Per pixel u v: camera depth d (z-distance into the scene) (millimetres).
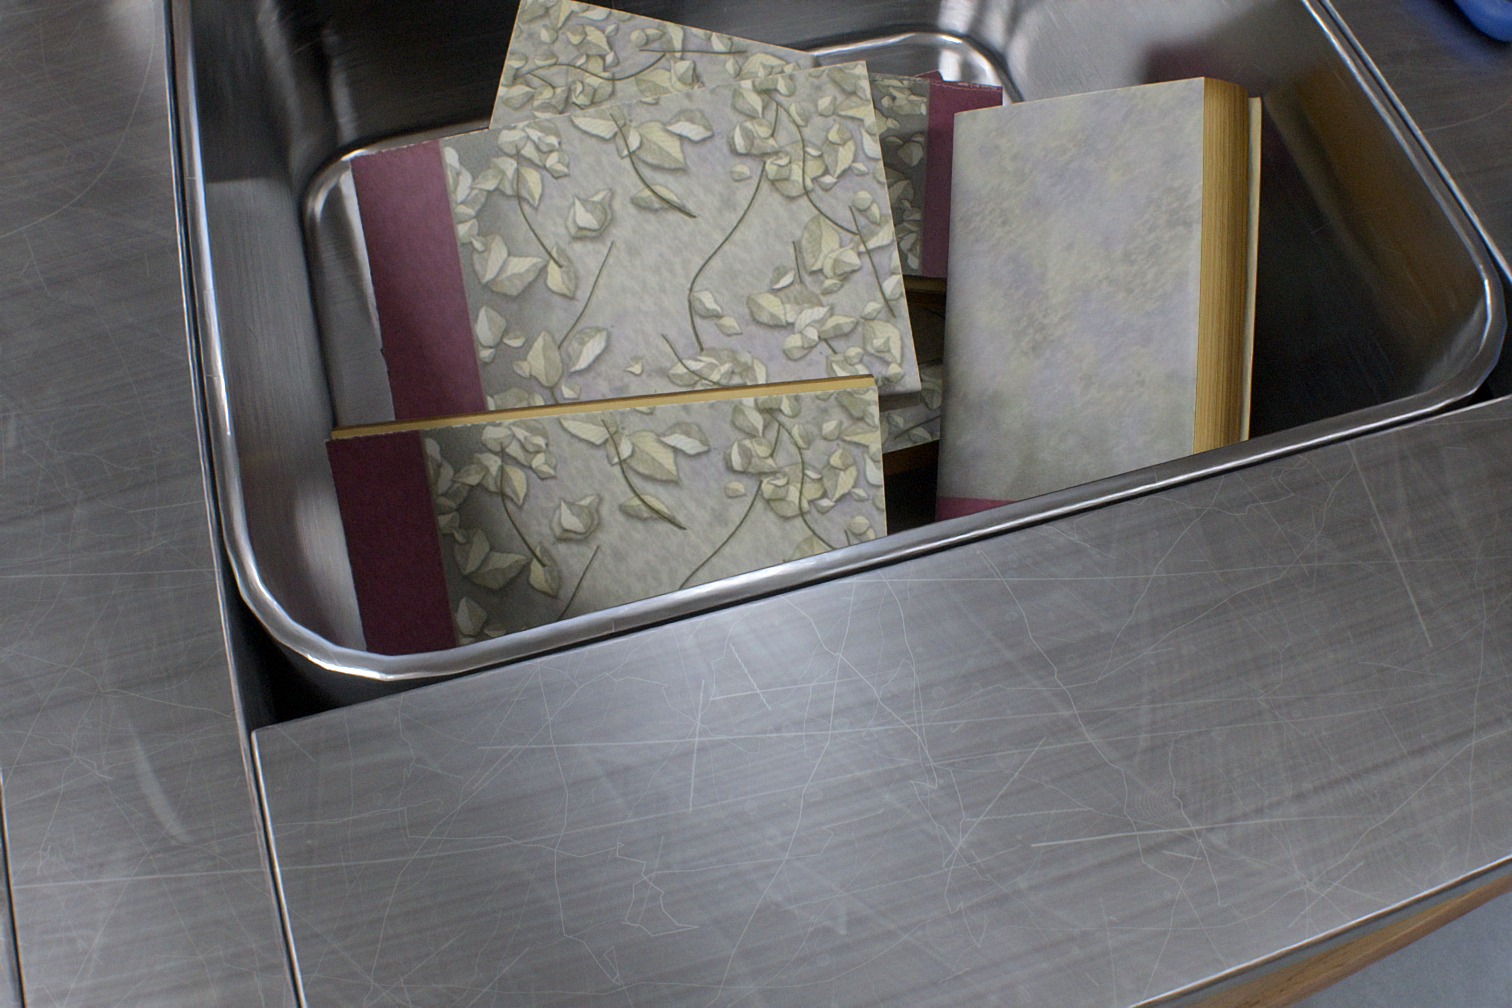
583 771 306
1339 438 350
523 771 305
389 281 470
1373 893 294
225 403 347
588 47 513
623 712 312
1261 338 508
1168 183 458
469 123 656
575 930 290
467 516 456
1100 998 284
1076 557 331
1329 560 332
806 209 467
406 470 450
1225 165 450
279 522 380
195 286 364
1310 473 343
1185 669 318
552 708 312
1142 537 334
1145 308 464
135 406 346
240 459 344
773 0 648
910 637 321
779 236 469
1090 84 587
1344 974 728
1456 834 300
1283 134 457
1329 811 303
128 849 294
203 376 357
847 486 452
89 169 382
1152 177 462
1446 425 350
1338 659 320
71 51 404
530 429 446
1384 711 314
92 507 332
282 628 319
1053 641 321
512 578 463
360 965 285
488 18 608
